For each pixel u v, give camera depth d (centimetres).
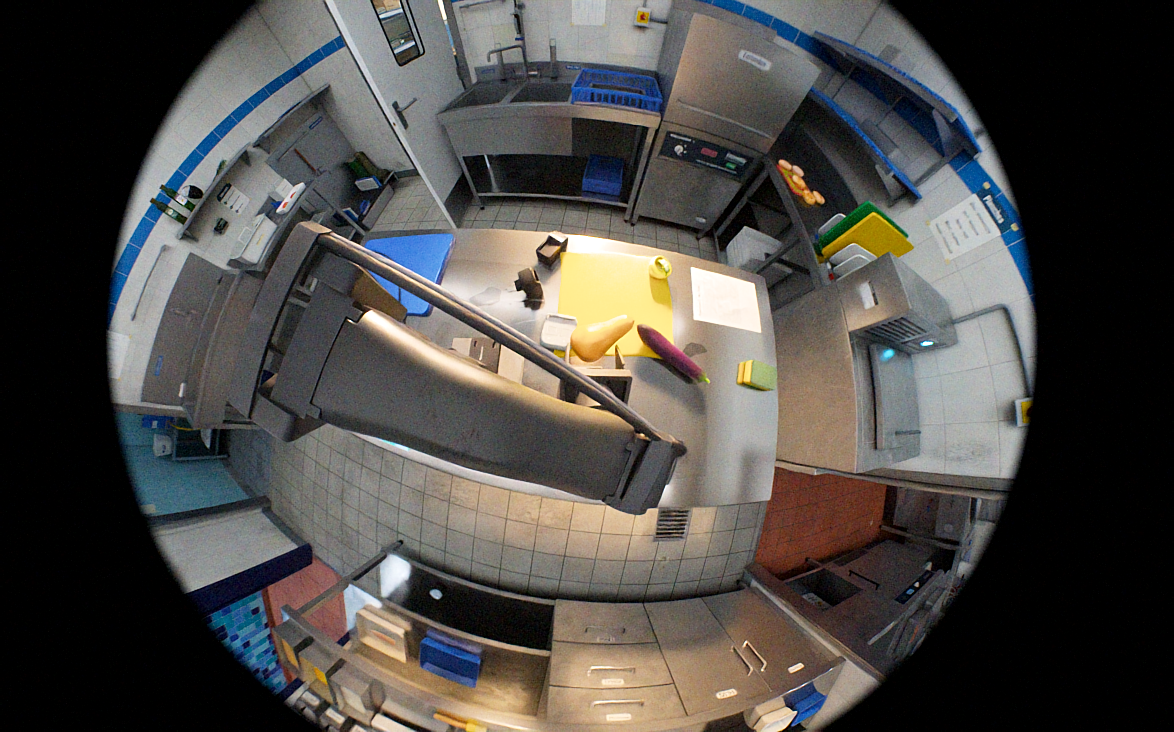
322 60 59.1
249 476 101.2
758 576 86.2
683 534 112.0
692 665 41.1
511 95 97.7
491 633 75.7
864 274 38.8
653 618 73.5
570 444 11.9
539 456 11.1
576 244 61.9
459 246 62.1
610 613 78.8
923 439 31.8
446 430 9.2
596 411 14.5
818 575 75.2
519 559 107.7
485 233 63.3
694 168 110.4
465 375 10.0
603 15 66.2
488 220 176.7
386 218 183.3
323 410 6.4
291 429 5.5
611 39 80.5
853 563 67.0
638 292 57.7
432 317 55.7
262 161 71.4
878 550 68.9
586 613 78.4
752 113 67.2
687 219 152.0
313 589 77.9
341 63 68.6
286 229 115.3
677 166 112.5
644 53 85.7
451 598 82.4
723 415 49.0
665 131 93.6
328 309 6.8
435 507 115.5
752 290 58.9
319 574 85.0
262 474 104.9
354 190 175.6
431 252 60.0
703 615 70.2
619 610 81.0
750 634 49.2
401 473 120.6
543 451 11.2
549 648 59.9
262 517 81.8
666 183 126.7
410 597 79.6
